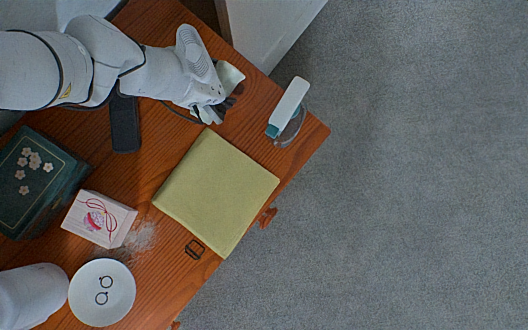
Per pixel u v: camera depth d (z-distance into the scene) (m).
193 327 1.749
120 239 0.882
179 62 0.714
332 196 1.793
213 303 1.757
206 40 0.943
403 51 1.845
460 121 1.819
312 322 1.750
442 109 1.823
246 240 1.778
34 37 0.447
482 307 1.756
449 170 1.802
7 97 0.423
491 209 1.788
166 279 0.900
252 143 0.924
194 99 0.762
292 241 1.777
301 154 0.921
